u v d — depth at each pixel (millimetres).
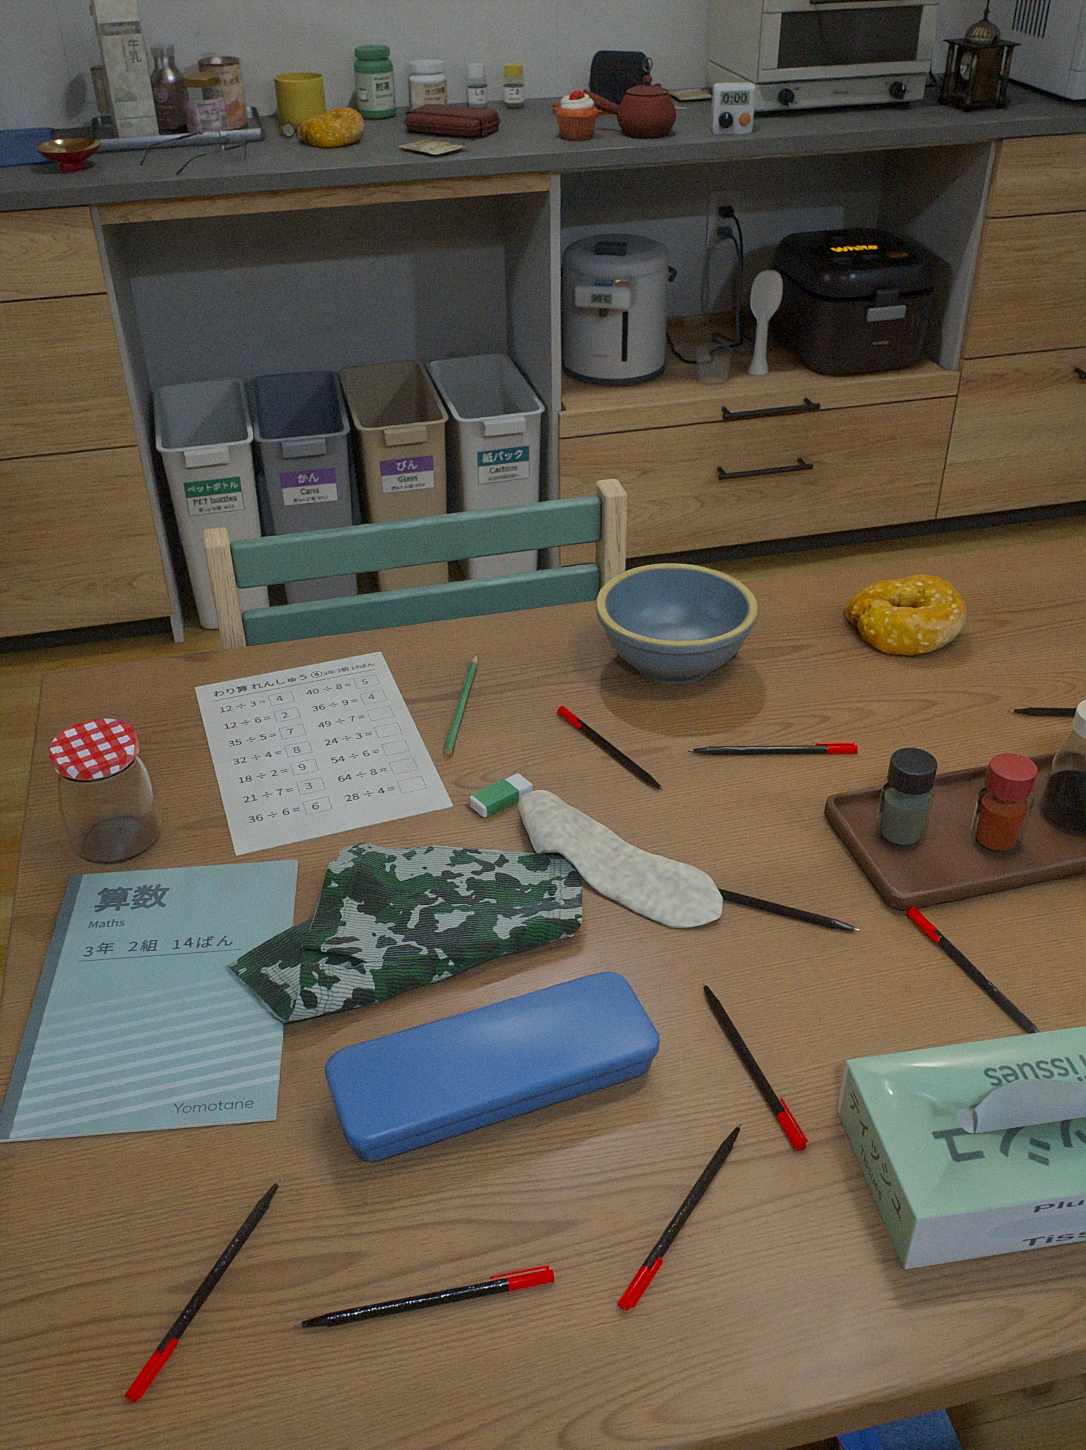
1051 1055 827
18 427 2324
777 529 2804
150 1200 811
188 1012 928
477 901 1009
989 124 2396
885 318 2604
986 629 1330
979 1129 798
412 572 2722
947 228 2644
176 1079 881
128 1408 707
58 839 1088
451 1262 774
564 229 2781
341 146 2307
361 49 2434
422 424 2527
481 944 955
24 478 2378
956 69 2480
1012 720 1203
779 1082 876
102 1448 690
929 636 1270
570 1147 837
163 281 2659
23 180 2152
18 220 2136
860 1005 929
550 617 1362
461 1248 781
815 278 2604
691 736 1191
